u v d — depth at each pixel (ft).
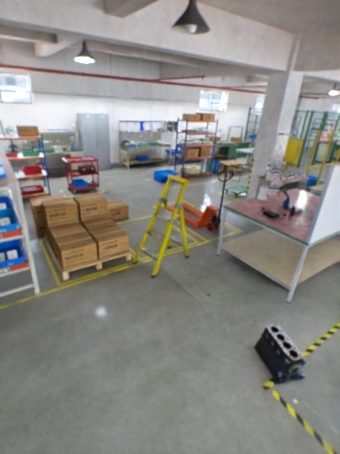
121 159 30.917
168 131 32.609
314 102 48.113
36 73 23.165
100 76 25.066
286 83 17.478
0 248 10.243
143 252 12.258
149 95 29.825
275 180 11.979
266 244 13.517
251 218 11.281
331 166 8.237
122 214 16.937
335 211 9.555
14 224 8.941
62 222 12.972
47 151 24.150
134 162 30.238
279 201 13.432
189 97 32.873
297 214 11.902
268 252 12.782
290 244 13.653
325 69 15.899
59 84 24.469
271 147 19.324
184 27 7.575
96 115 26.024
